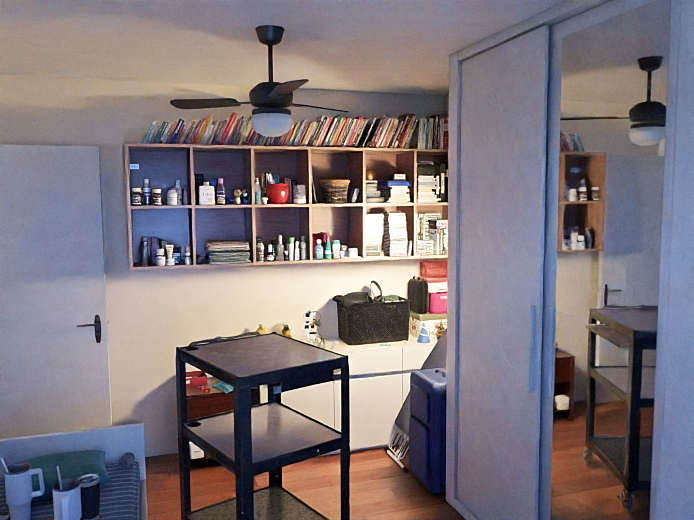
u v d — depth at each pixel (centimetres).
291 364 273.3
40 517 251.3
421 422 376.8
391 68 375.6
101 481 270.9
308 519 307.2
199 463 419.4
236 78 402.7
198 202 418.0
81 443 302.0
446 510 353.7
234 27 283.4
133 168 410.9
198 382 419.8
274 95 271.1
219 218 431.4
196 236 427.7
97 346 402.2
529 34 273.5
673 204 202.4
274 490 337.9
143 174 413.4
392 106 463.9
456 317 345.9
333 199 429.1
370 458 425.3
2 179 380.7
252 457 267.1
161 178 417.2
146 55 336.8
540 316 274.5
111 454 306.8
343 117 452.9
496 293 307.5
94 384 404.0
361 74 393.0
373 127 437.0
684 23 195.7
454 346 347.9
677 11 197.8
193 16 266.0
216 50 326.8
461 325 343.3
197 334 434.3
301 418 314.3
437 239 449.6
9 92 385.2
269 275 446.4
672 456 206.6
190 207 392.7
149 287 421.4
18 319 390.1
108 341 416.4
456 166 337.8
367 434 434.3
